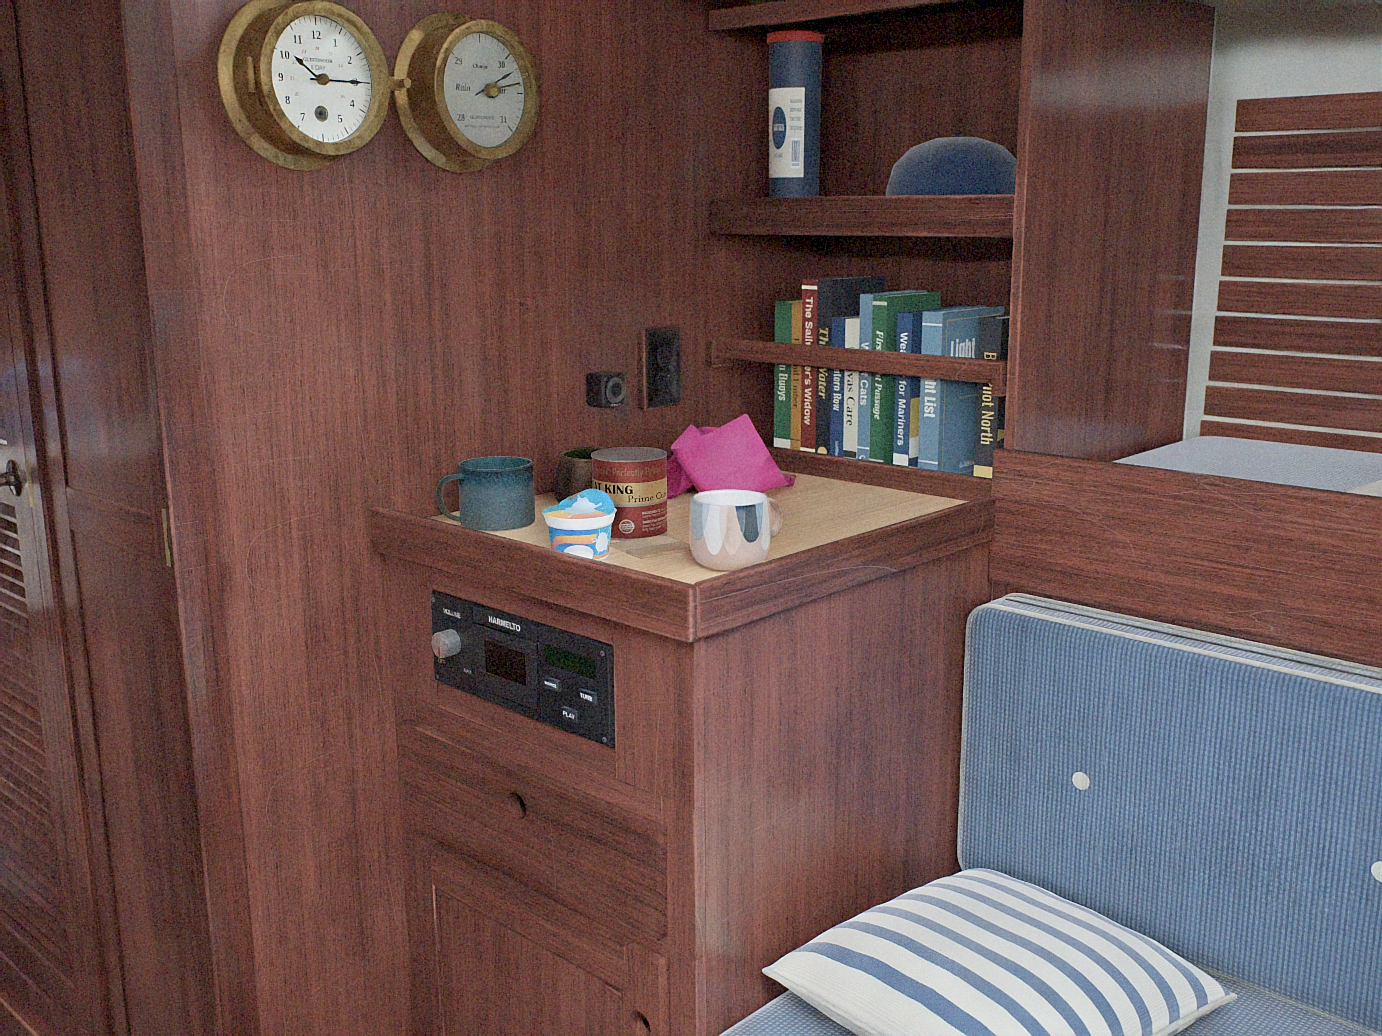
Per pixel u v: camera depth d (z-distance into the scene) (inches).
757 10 77.20
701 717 55.39
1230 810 60.41
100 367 66.16
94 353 66.36
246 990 66.31
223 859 64.31
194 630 61.47
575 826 60.45
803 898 62.65
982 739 69.04
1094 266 73.92
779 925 61.58
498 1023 67.97
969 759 69.86
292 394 63.78
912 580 65.36
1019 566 68.87
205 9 58.03
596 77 74.41
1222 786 60.48
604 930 60.92
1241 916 60.95
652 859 57.17
